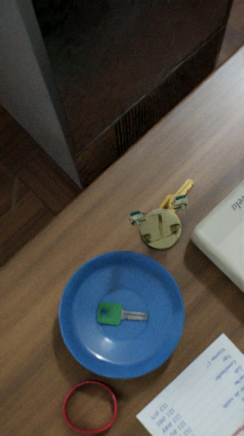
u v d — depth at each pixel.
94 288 0.558
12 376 0.551
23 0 0.663
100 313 0.554
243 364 0.549
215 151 0.601
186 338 0.556
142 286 0.559
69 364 0.552
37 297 0.568
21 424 0.540
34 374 0.551
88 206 0.589
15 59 0.896
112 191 0.592
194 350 0.554
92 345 0.545
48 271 0.574
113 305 0.556
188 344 0.555
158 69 1.155
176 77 1.275
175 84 1.347
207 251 0.553
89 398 0.545
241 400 0.541
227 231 0.540
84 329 0.549
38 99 0.989
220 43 1.317
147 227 0.579
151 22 0.963
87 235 0.582
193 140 0.604
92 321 0.552
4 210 1.419
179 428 0.536
